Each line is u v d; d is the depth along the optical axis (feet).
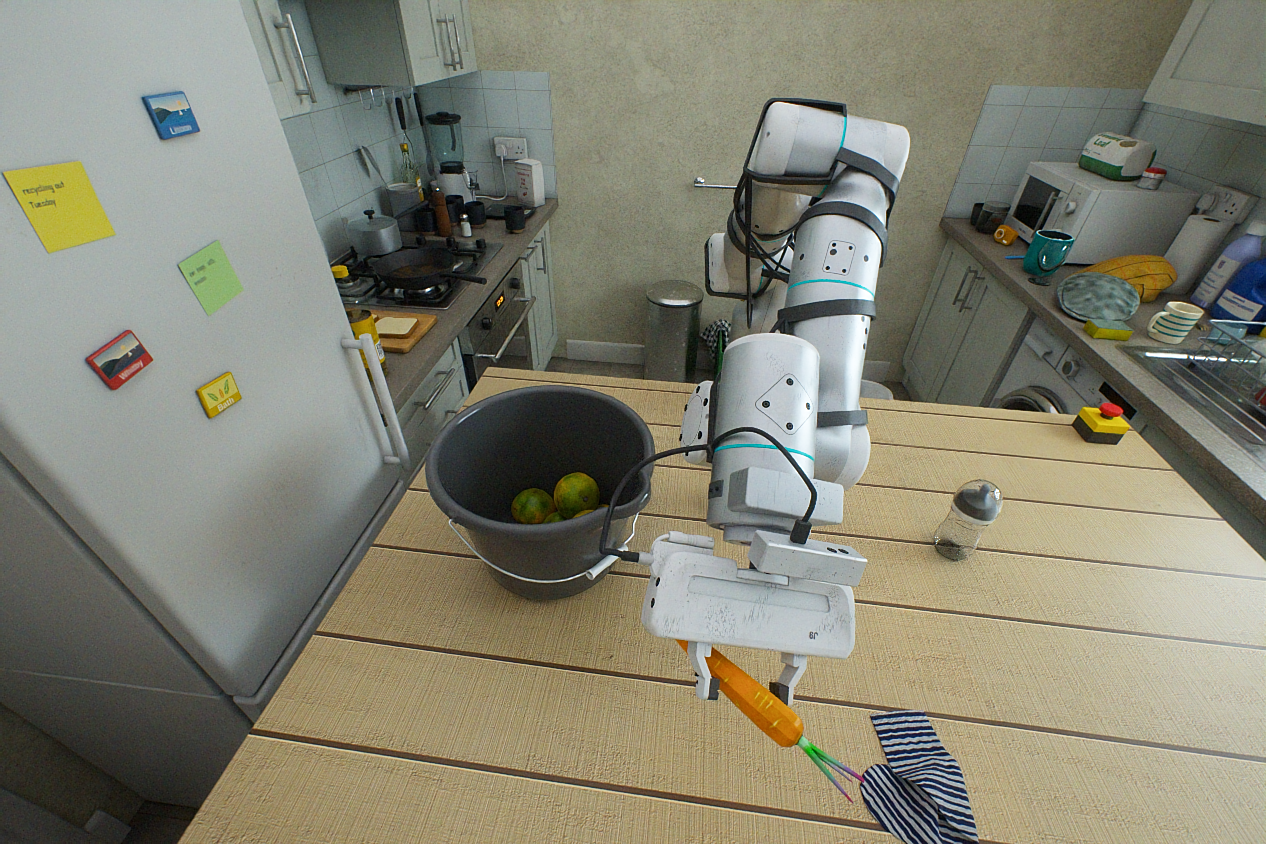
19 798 3.579
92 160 1.905
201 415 2.428
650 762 2.288
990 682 2.587
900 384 9.874
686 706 2.475
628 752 2.318
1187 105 5.276
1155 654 2.714
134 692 3.015
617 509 2.362
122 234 2.026
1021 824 2.132
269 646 2.975
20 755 3.615
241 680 2.800
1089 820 2.146
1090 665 2.663
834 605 1.639
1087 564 3.157
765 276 3.463
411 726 2.388
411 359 4.614
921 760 2.288
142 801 4.523
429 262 5.880
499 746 2.329
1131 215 6.172
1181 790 2.235
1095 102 7.070
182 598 2.409
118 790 4.309
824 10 6.833
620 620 2.820
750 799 2.186
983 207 7.441
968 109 7.293
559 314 9.900
